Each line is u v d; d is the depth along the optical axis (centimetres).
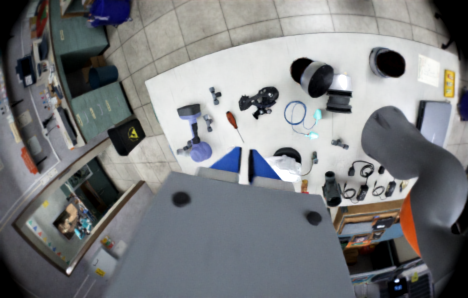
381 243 155.2
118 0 80.9
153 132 183.1
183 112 58.9
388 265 116.9
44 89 93.3
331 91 39.9
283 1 77.6
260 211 5.4
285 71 47.0
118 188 319.8
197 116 60.7
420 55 22.3
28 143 80.6
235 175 8.1
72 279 94.6
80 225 255.8
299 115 53.7
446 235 8.0
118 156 241.6
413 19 37.3
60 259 220.7
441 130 27.8
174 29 109.5
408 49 24.3
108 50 134.1
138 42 122.7
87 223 270.7
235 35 103.0
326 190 57.9
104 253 148.5
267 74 49.4
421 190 18.5
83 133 110.4
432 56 18.8
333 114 49.2
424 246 12.5
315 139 56.6
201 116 65.8
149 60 132.0
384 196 58.1
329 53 38.8
